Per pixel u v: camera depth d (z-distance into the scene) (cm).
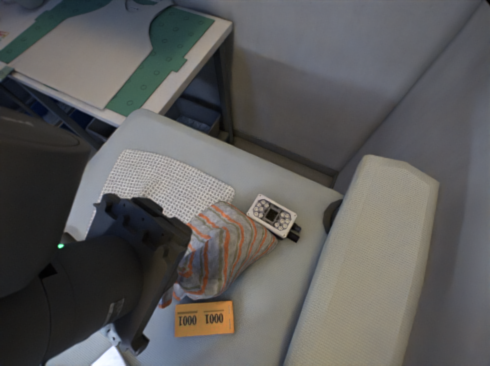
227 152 53.8
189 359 38.8
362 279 26.8
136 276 14.5
